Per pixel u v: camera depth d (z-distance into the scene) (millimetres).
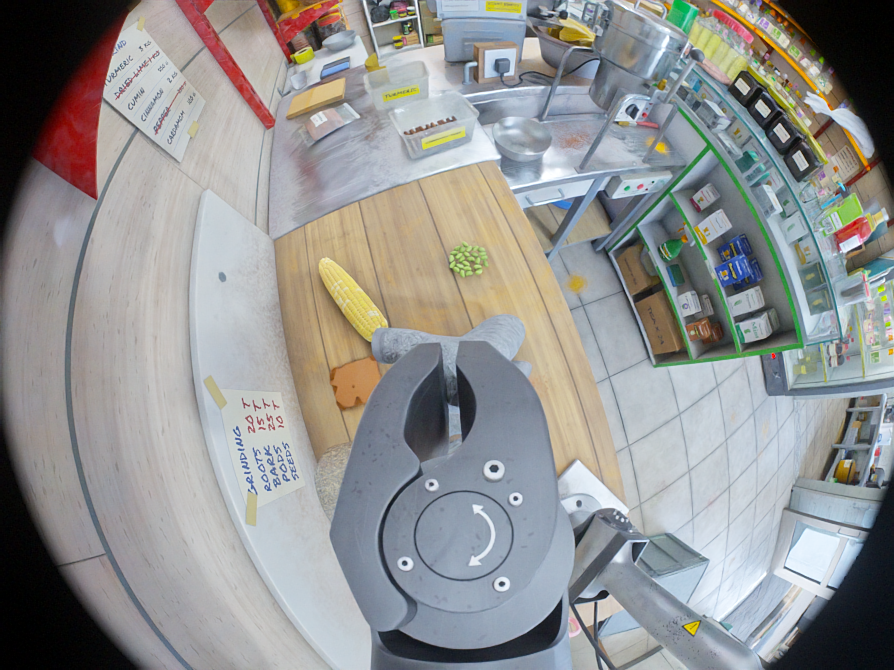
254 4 293
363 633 236
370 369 405
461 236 445
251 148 433
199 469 185
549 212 1182
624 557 203
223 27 207
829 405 943
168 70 120
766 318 511
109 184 99
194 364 224
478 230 446
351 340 425
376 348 178
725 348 772
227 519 188
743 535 920
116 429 101
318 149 510
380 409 94
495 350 130
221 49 219
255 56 403
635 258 1135
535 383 399
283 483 291
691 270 932
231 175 359
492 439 81
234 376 279
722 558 912
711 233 639
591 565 217
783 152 258
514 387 100
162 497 123
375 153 493
